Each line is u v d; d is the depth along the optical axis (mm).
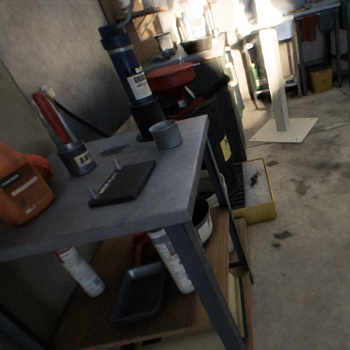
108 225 506
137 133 925
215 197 1232
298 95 3495
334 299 1191
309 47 3656
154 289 831
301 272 1341
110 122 1395
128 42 734
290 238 1541
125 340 719
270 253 1482
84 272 812
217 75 1829
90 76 1306
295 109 3206
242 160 2170
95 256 1024
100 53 1447
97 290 853
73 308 842
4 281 708
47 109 653
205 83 1849
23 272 764
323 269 1328
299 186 1932
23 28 957
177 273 749
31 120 907
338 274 1288
